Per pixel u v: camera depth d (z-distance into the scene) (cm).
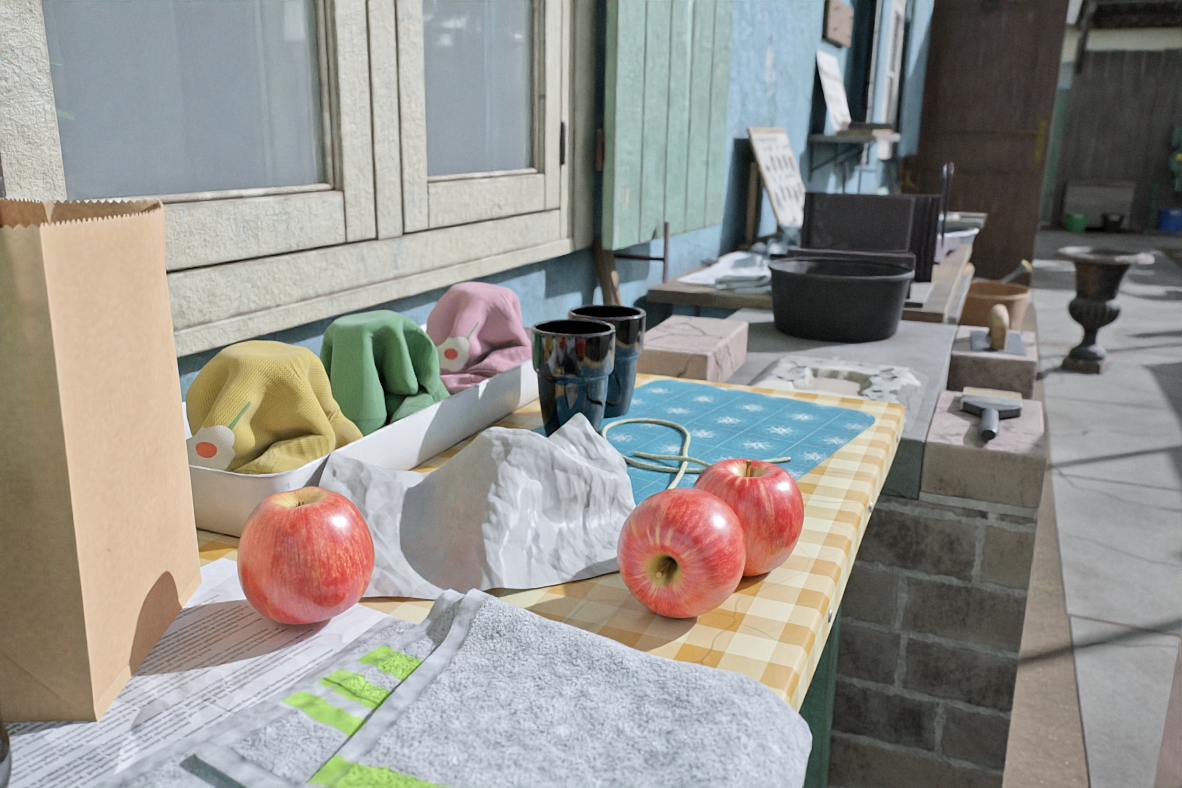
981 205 631.9
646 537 57.6
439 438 88.1
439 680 47.1
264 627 58.4
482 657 49.1
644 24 163.8
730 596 63.2
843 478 85.0
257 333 94.8
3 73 69.1
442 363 107.4
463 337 106.5
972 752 118.0
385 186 112.1
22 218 56.2
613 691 46.2
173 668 54.0
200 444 74.3
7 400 44.8
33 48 71.0
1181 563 248.9
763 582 65.3
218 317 90.4
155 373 53.4
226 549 68.8
